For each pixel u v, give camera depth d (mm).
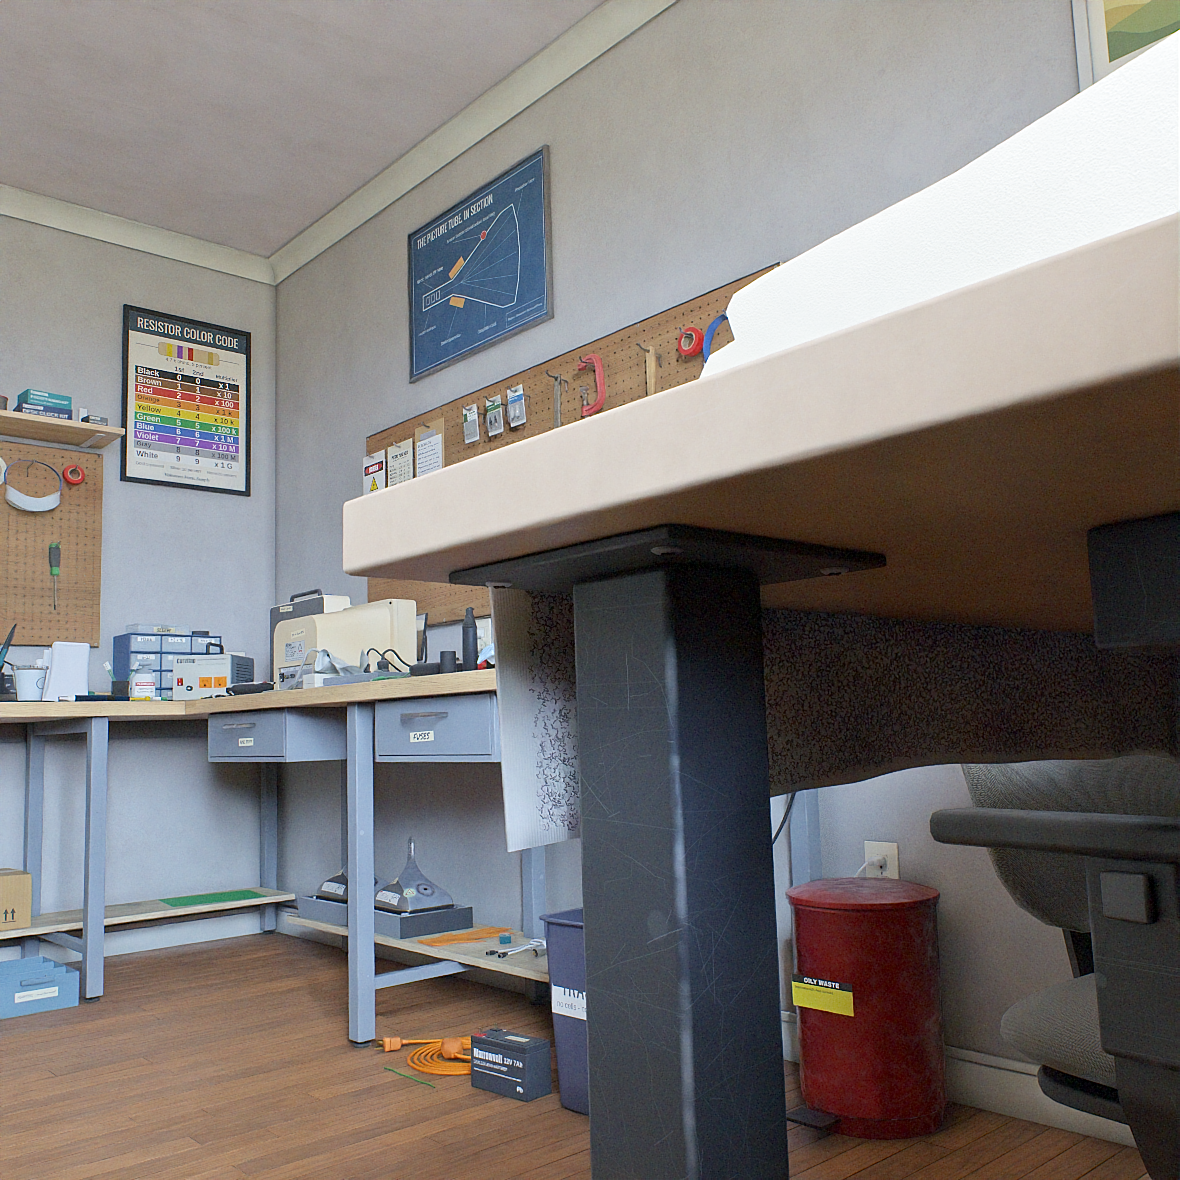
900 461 224
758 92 2391
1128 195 300
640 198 2655
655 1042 314
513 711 410
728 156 2447
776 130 2347
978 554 355
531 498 285
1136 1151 1669
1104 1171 1600
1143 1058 673
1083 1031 819
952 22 2042
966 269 329
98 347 3680
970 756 606
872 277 348
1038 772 905
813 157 2268
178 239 3867
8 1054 2396
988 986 1887
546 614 424
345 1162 1725
